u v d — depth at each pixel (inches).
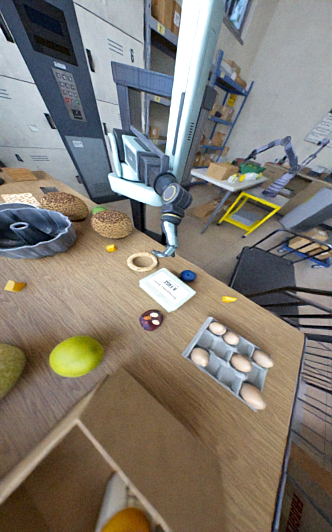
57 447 7.66
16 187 23.92
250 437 9.42
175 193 12.09
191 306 15.15
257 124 99.69
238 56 74.32
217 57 56.63
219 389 10.82
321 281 68.23
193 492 5.57
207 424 9.44
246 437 9.38
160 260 18.88
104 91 43.39
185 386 10.55
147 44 41.60
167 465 5.87
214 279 18.45
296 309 40.24
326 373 39.59
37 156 45.06
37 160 45.79
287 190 104.48
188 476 5.91
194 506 5.25
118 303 13.82
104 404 6.59
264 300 40.20
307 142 91.99
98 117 47.26
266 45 76.45
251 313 16.02
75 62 36.03
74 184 58.90
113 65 17.56
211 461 6.86
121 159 20.46
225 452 8.77
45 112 39.20
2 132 37.22
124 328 12.42
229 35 64.36
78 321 12.09
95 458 7.66
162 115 72.85
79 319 12.21
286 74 79.06
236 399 10.61
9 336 10.53
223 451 8.78
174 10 40.77
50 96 37.68
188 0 10.60
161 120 74.51
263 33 73.37
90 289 14.24
